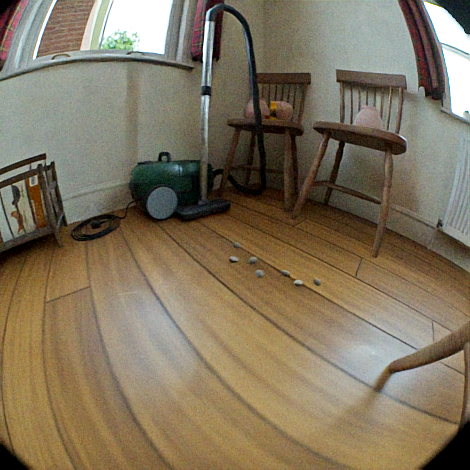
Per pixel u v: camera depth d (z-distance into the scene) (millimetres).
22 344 134
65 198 580
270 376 203
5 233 292
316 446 84
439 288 283
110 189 731
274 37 807
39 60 209
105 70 460
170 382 188
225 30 681
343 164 888
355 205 888
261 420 139
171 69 661
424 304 255
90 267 397
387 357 179
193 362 224
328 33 529
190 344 256
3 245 266
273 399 168
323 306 328
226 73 868
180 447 97
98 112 547
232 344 259
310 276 421
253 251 524
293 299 353
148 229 619
